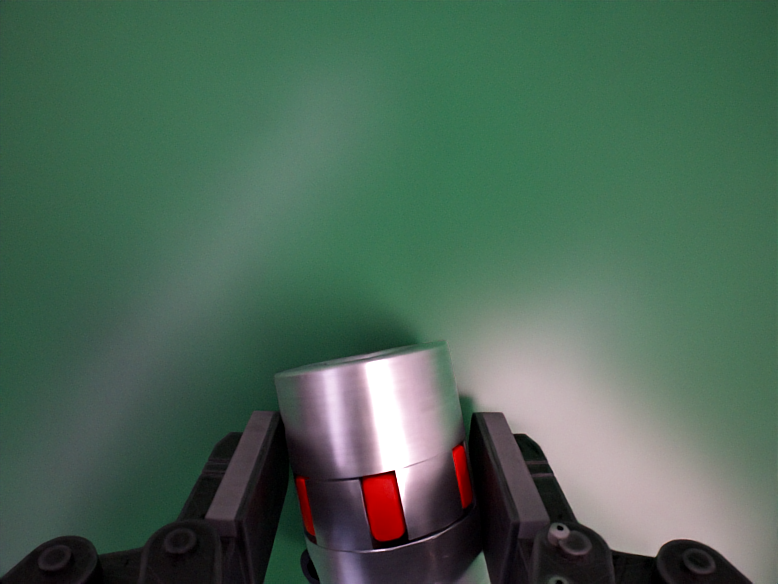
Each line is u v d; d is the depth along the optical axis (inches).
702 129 5.09
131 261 5.17
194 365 5.02
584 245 5.00
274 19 5.42
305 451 3.54
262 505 3.40
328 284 5.06
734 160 5.03
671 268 4.94
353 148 5.21
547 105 5.18
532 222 5.05
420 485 3.36
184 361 5.03
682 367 4.82
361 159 5.19
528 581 2.66
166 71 5.41
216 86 5.36
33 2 5.64
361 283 5.05
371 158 5.19
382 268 5.06
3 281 5.22
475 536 3.60
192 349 5.04
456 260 5.03
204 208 5.20
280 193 5.18
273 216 5.16
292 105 5.29
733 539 4.58
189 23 5.47
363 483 3.35
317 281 5.07
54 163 5.35
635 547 4.64
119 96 5.40
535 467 3.64
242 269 5.11
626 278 4.94
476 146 5.16
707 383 4.79
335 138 5.23
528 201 5.07
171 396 5.00
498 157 5.14
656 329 4.87
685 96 5.14
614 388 4.83
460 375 4.91
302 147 5.23
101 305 5.13
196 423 4.96
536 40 5.27
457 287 5.00
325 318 5.02
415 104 5.24
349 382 3.39
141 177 5.27
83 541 2.55
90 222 5.24
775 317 4.83
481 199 5.09
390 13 5.37
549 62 5.24
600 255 4.98
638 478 4.72
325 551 3.45
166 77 5.40
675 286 4.91
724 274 4.90
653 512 4.67
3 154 5.40
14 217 5.30
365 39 5.35
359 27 5.37
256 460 3.49
